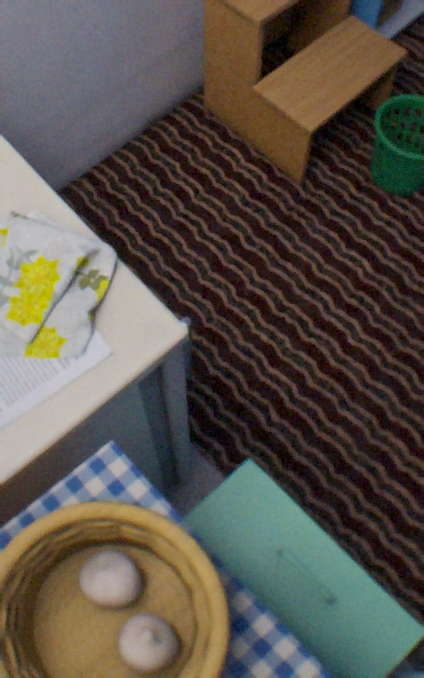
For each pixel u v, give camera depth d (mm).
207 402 1505
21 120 1587
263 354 1564
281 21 1972
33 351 720
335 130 1933
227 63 1774
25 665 444
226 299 1651
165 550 487
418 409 1462
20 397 693
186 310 1640
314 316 1612
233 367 1550
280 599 902
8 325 729
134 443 888
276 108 1694
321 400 1491
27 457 657
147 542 498
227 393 1515
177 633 485
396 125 1812
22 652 450
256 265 1701
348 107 1980
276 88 1716
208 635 443
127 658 456
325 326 1596
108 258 769
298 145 1731
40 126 1647
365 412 1468
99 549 528
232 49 1719
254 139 1888
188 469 1269
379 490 1364
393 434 1433
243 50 1683
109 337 730
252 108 1804
